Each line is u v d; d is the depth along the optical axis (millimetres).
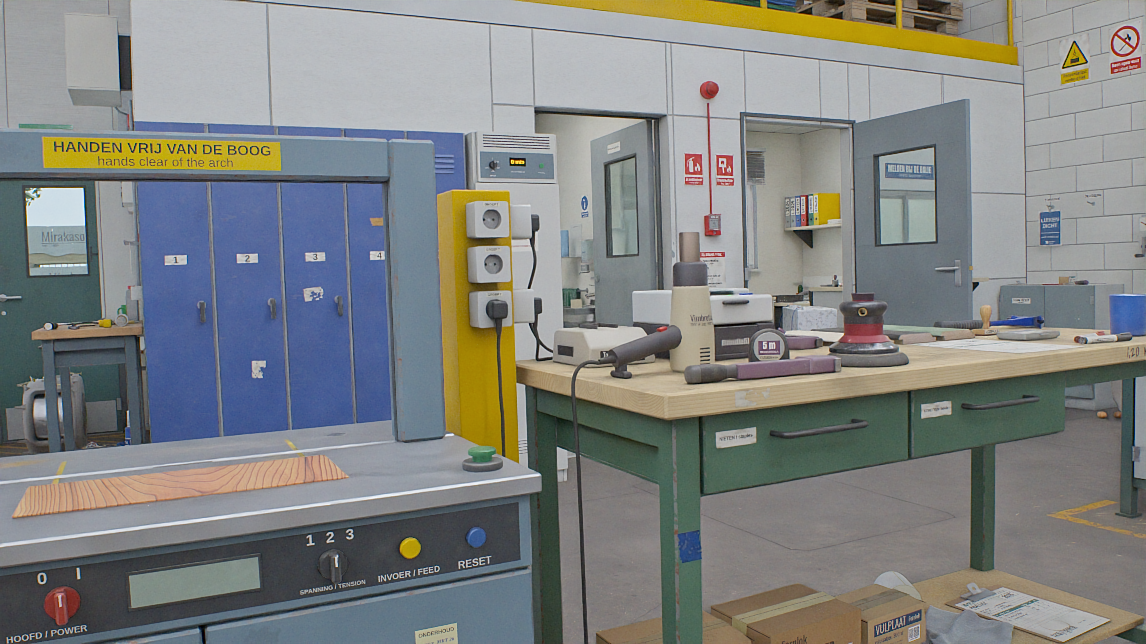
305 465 1336
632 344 1524
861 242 6050
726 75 5621
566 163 7294
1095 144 6403
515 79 4980
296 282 4005
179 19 4190
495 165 4326
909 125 5609
